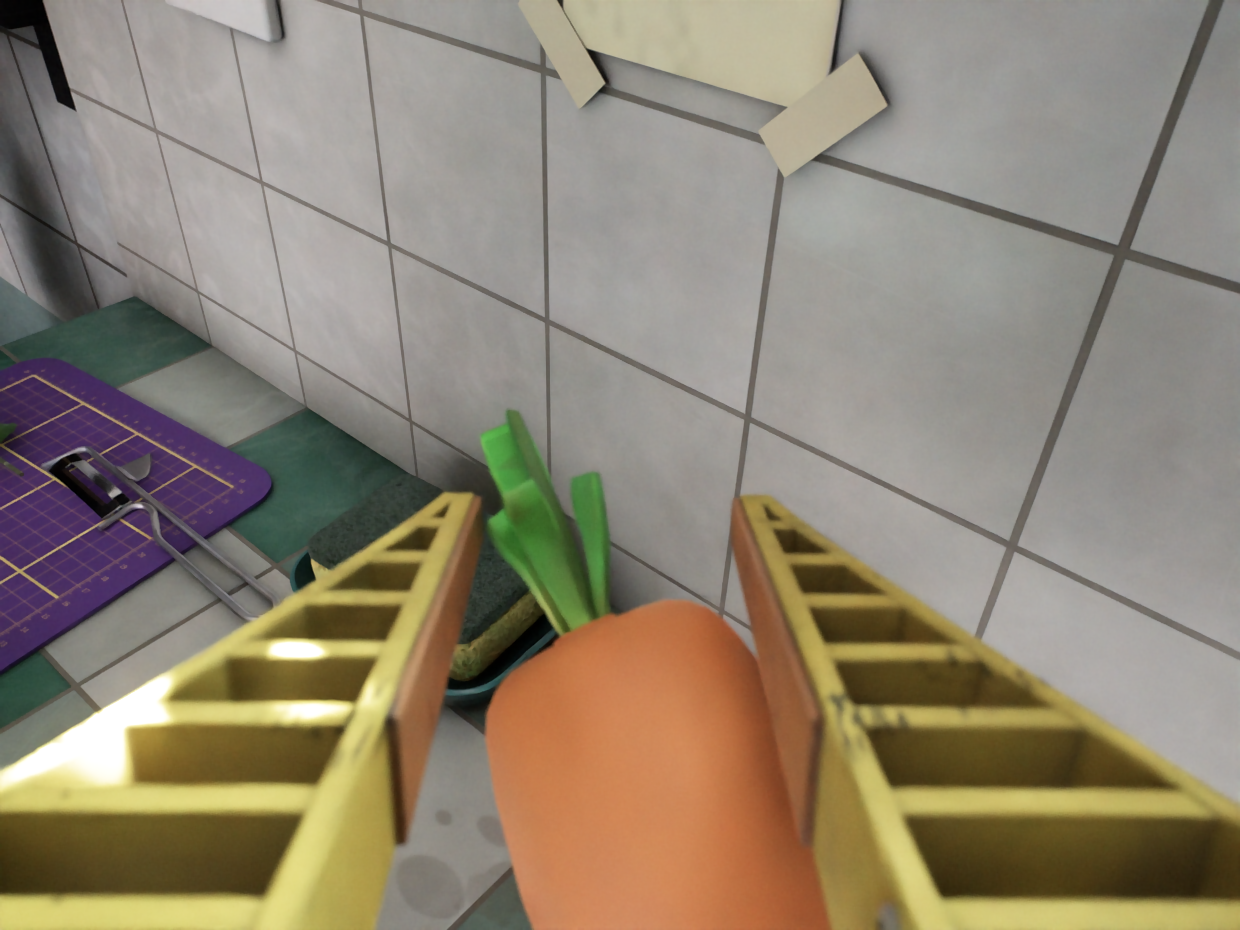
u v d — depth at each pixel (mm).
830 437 343
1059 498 296
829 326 322
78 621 462
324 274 515
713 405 373
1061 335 273
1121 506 284
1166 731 309
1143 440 271
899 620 103
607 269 377
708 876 105
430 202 429
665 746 109
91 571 486
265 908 60
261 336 595
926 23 258
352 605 102
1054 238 262
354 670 91
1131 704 313
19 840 70
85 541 502
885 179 286
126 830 70
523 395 449
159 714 81
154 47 522
